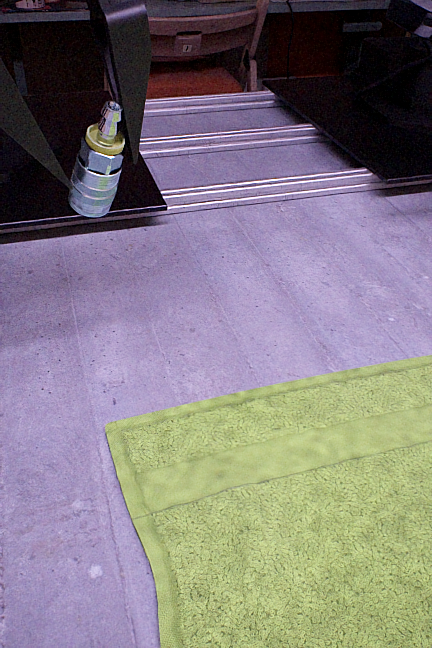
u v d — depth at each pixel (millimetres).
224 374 408
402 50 842
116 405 382
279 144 751
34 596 281
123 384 398
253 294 486
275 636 264
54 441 357
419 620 271
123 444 351
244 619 269
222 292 488
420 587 284
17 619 272
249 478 332
